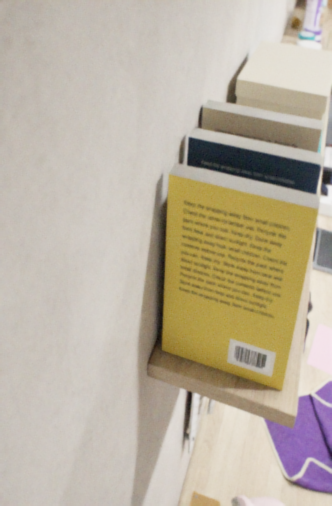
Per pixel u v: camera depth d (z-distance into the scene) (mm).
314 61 1116
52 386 429
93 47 394
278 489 1452
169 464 1140
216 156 714
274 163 688
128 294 601
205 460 1513
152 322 745
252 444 1561
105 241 494
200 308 709
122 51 453
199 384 733
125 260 567
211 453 1532
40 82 327
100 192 460
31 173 336
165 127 633
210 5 759
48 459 448
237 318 693
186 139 756
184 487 1446
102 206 471
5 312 334
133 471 792
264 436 1584
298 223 597
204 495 1349
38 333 386
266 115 784
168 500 1223
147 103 547
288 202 589
